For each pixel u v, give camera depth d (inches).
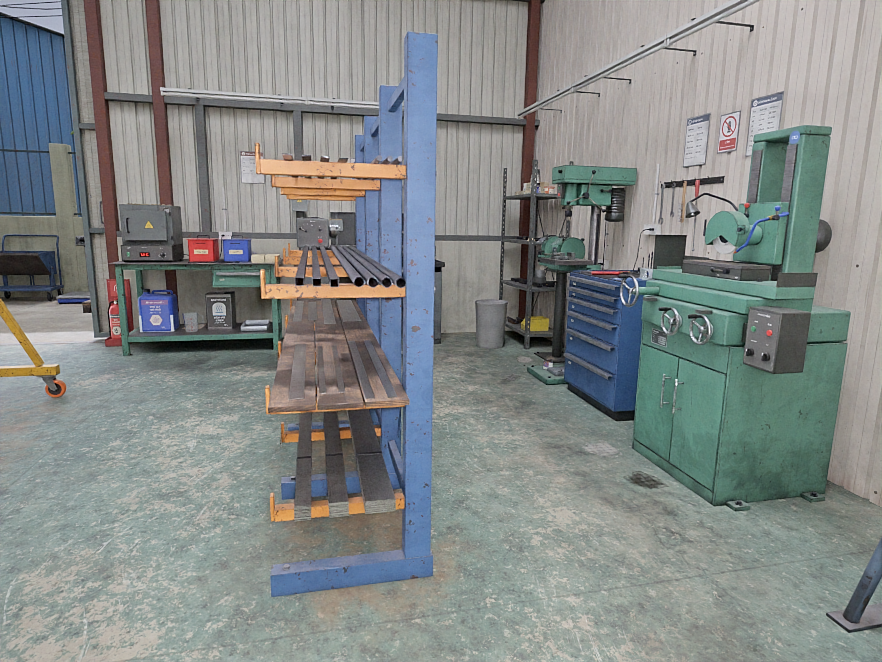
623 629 66.68
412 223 66.61
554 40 220.98
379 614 68.48
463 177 238.03
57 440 119.73
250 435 124.42
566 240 186.14
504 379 172.85
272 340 222.64
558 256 167.48
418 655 62.11
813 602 72.12
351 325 113.47
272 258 201.93
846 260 102.46
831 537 87.43
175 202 214.31
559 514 92.89
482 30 229.54
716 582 75.83
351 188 89.64
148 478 103.05
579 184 164.77
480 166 238.83
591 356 146.60
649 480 105.86
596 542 84.88
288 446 118.76
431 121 64.95
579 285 152.22
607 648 63.64
